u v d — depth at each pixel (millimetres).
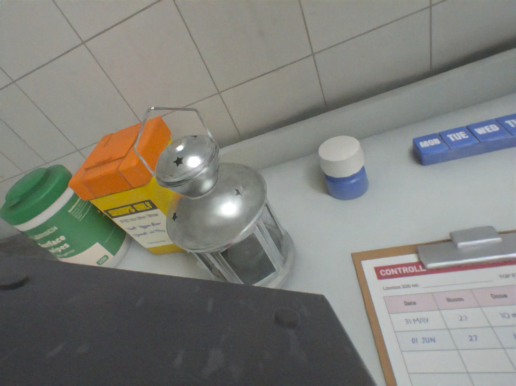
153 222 401
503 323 236
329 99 460
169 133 418
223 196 274
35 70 456
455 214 318
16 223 403
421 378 233
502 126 349
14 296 66
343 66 425
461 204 323
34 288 70
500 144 345
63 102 490
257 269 346
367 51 410
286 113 480
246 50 418
